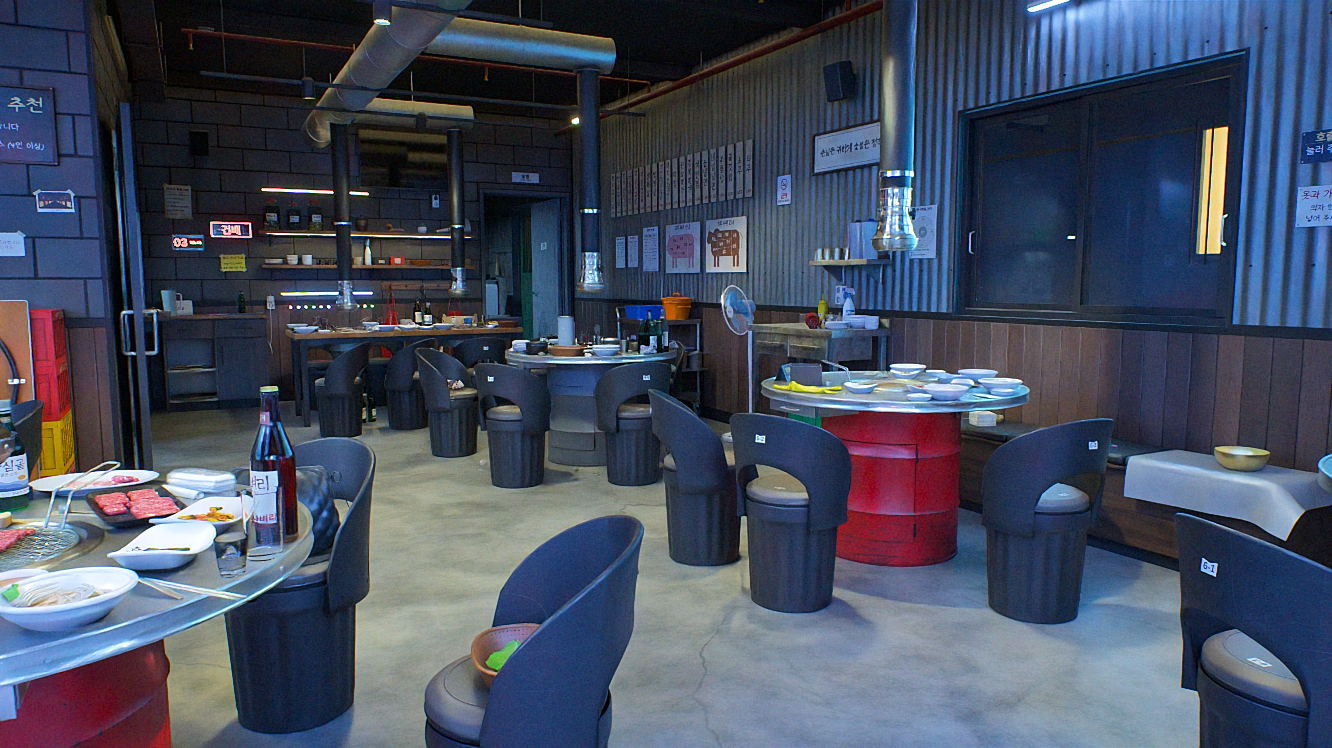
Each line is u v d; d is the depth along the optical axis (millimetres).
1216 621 1868
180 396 8014
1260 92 3462
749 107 6586
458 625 2962
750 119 6587
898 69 3561
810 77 5955
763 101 6437
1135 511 3595
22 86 4199
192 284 8047
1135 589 3285
